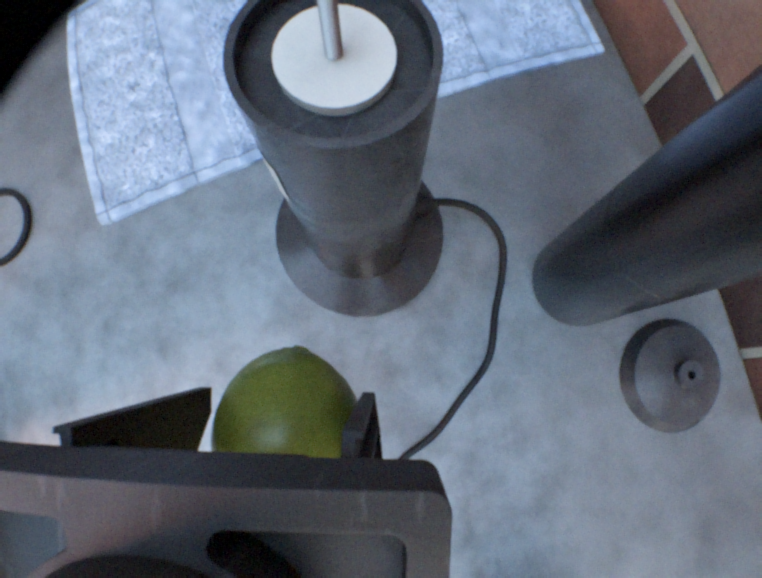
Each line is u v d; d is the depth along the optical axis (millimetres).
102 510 64
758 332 316
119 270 250
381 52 115
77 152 249
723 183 116
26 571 75
